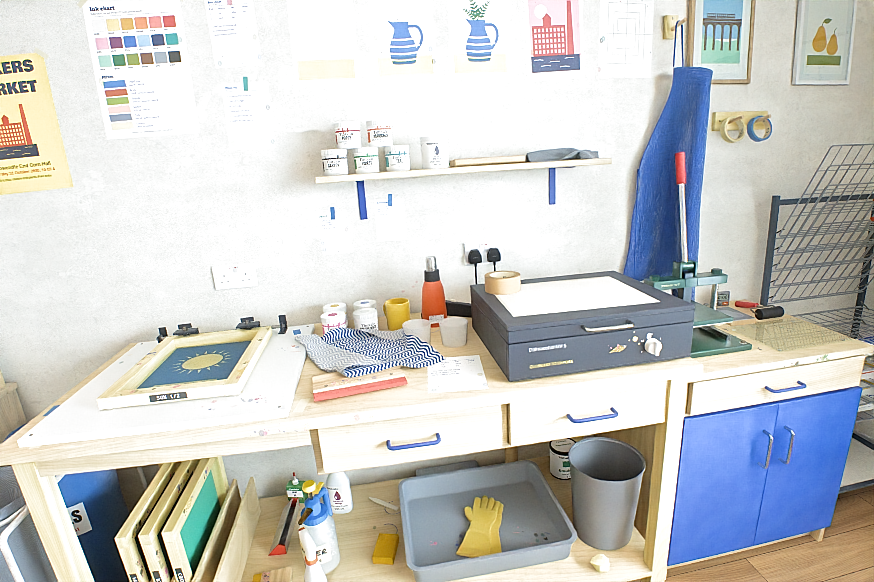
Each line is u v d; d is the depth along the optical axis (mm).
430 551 1536
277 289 1684
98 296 1592
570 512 1670
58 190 1486
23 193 1470
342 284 1716
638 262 1865
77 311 1593
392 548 1525
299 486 1784
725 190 1857
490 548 1515
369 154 1465
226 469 1835
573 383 1142
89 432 1009
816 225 1968
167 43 1428
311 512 1430
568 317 1154
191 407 1101
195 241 1597
